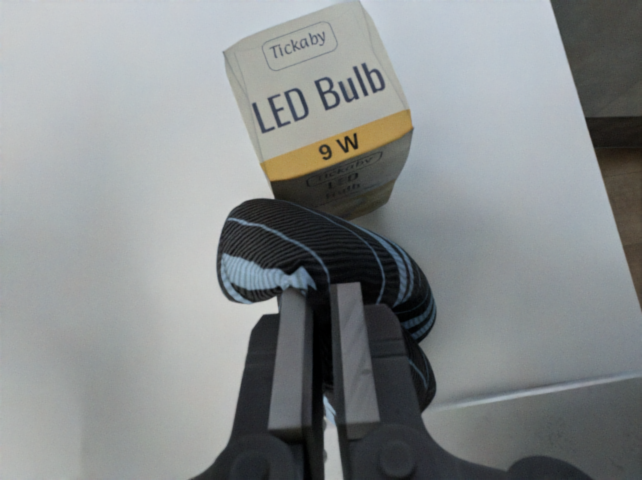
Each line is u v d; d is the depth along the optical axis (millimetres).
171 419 252
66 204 277
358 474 55
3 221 277
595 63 745
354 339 77
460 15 284
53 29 298
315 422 70
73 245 272
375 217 265
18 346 263
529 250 258
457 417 232
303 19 160
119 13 297
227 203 271
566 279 254
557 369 246
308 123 153
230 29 291
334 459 232
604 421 229
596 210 260
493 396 237
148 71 289
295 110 154
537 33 280
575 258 256
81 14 298
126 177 278
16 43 297
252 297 106
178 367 257
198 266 266
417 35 284
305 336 79
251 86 156
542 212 261
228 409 251
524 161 267
